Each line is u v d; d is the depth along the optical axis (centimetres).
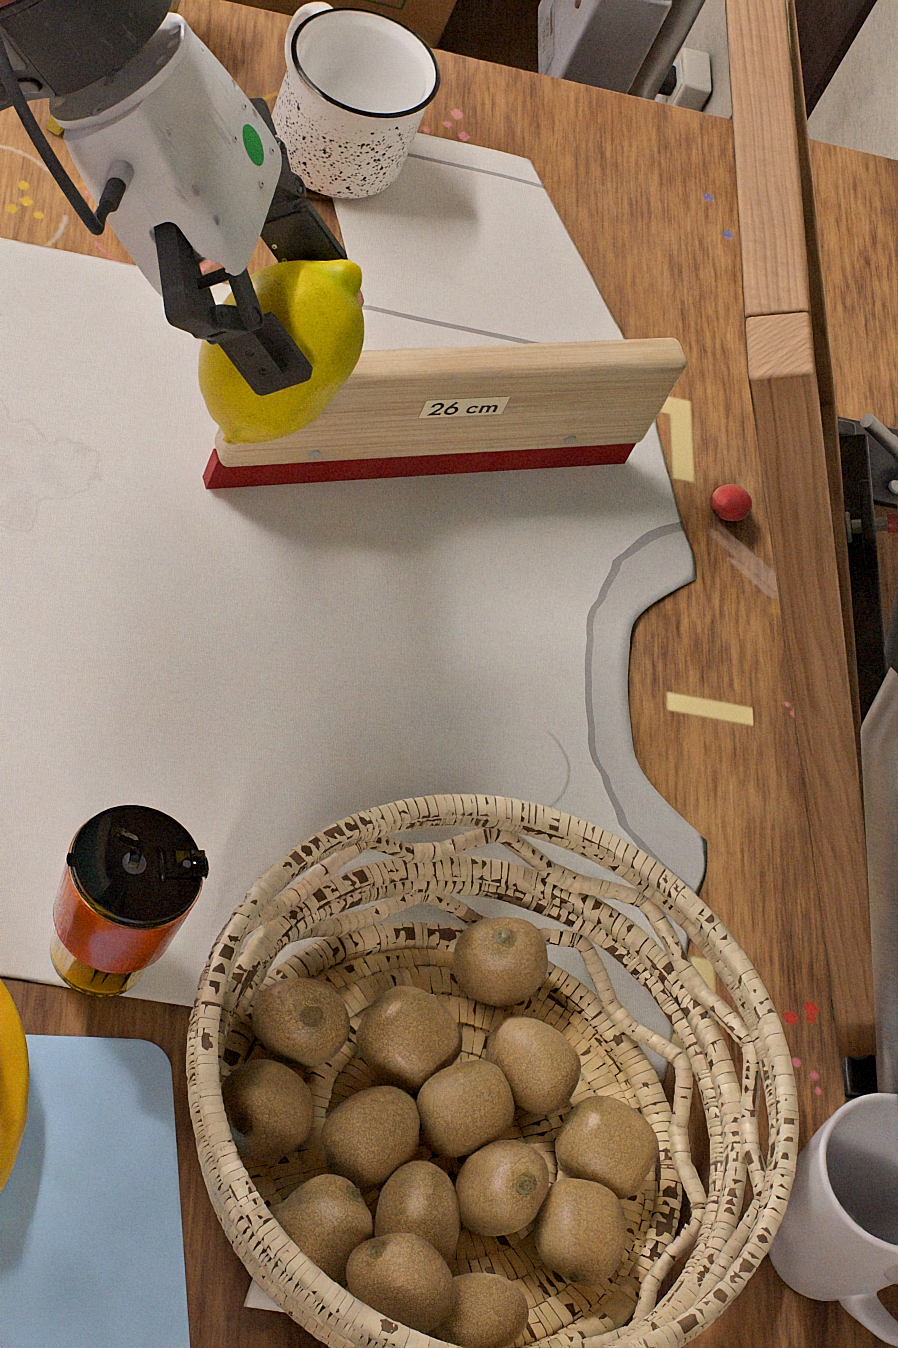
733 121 114.6
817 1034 156.5
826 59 216.9
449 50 282.8
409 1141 139.8
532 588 166.2
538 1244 140.5
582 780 160.2
